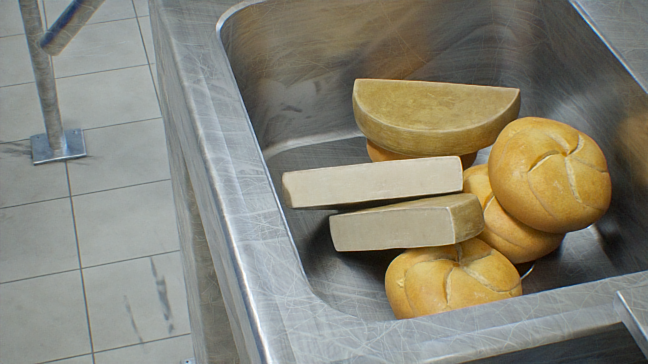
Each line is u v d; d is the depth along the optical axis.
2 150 2.212
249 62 0.945
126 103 2.327
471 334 0.633
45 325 1.849
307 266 0.885
